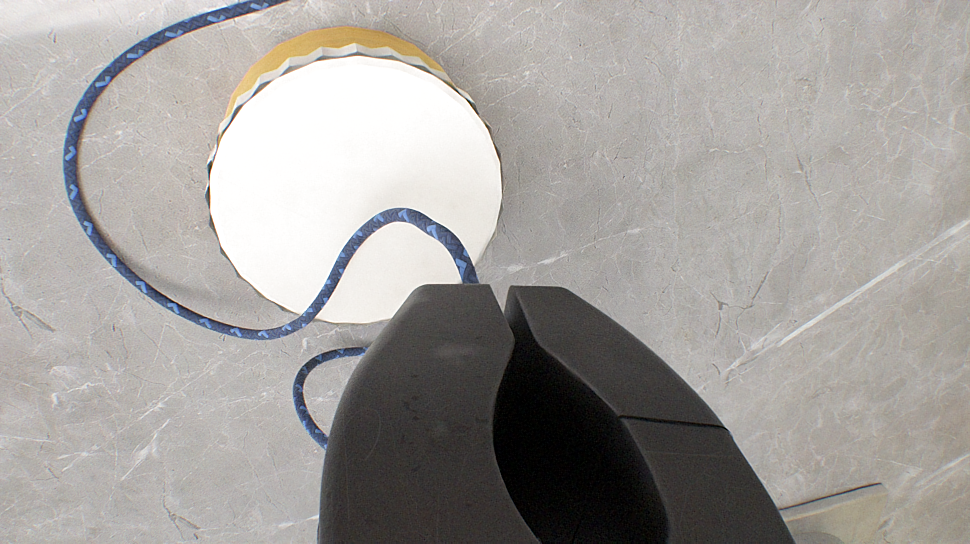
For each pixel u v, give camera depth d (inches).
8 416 11.15
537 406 5.26
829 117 11.91
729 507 3.85
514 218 11.47
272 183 8.28
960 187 13.39
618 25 10.25
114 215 9.94
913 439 17.19
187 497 12.82
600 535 4.73
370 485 3.67
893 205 13.23
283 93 7.80
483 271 11.85
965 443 17.80
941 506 19.06
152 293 10.24
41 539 12.53
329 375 12.19
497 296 12.17
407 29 9.59
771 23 10.79
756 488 3.98
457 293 5.65
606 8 10.08
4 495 11.88
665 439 4.22
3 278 10.03
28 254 9.94
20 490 11.90
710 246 12.71
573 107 10.73
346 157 8.33
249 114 7.83
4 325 10.38
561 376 4.89
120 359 11.10
